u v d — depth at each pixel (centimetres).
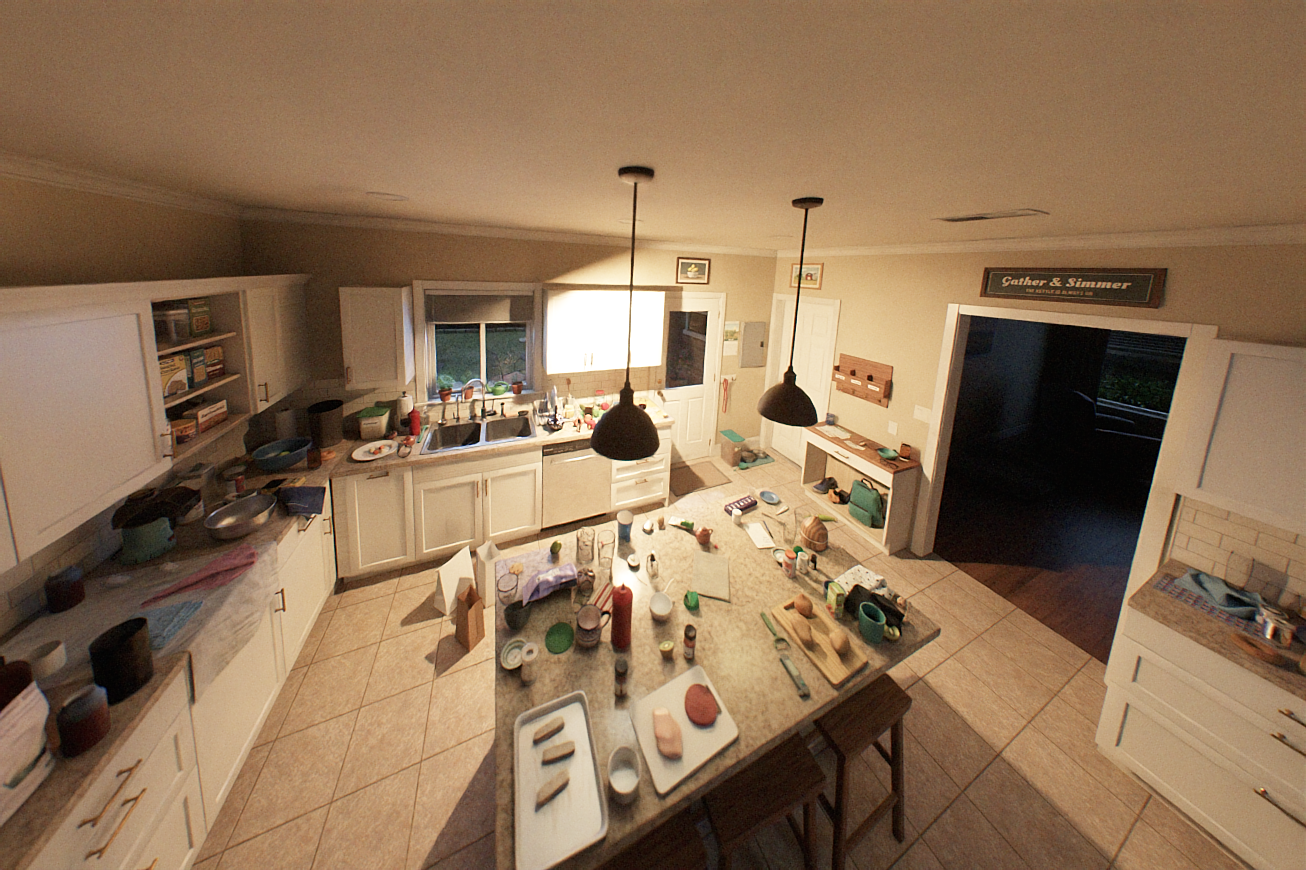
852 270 334.6
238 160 117.1
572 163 105.0
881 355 310.0
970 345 429.1
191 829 119.6
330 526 213.8
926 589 252.1
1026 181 104.2
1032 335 502.6
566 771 92.1
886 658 124.5
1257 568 156.9
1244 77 50.3
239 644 137.4
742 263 404.3
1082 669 203.3
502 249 299.7
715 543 174.3
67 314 111.5
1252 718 128.6
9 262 122.3
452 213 221.1
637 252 350.1
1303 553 148.0
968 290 252.7
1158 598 153.4
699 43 47.8
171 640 120.6
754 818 104.5
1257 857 127.9
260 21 47.0
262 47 52.9
